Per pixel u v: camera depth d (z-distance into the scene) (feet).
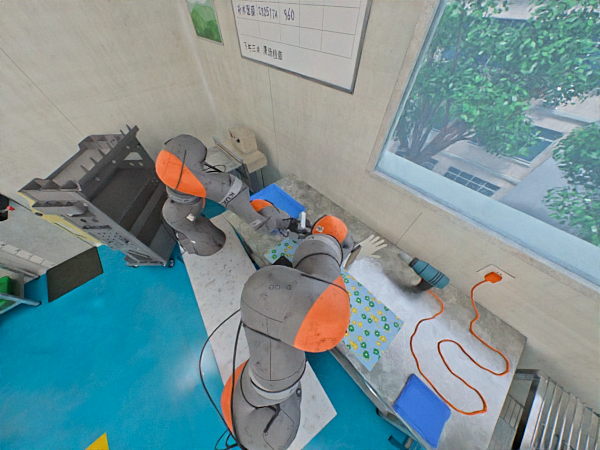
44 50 3.915
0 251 5.267
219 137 7.424
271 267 1.279
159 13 4.616
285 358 1.306
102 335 5.042
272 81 3.799
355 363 2.573
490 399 2.326
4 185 4.622
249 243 3.772
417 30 1.868
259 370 1.290
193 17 4.611
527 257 2.203
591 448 2.936
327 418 2.587
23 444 3.879
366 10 2.074
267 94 4.133
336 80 2.768
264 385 1.299
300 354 1.403
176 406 4.167
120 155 4.329
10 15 3.488
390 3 1.920
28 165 4.682
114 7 4.156
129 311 5.392
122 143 4.153
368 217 3.859
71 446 3.845
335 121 3.192
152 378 4.471
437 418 2.209
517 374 2.645
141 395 4.292
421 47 1.965
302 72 3.131
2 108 3.992
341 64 2.591
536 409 2.229
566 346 2.422
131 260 5.916
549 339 2.529
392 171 3.579
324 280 1.238
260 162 5.062
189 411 4.114
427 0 1.716
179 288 5.757
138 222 4.808
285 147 4.723
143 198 5.764
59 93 4.352
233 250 4.215
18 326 5.226
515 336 2.715
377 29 2.111
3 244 5.167
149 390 4.341
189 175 2.134
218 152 5.188
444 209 2.627
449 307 2.969
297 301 1.064
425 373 2.491
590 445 2.921
